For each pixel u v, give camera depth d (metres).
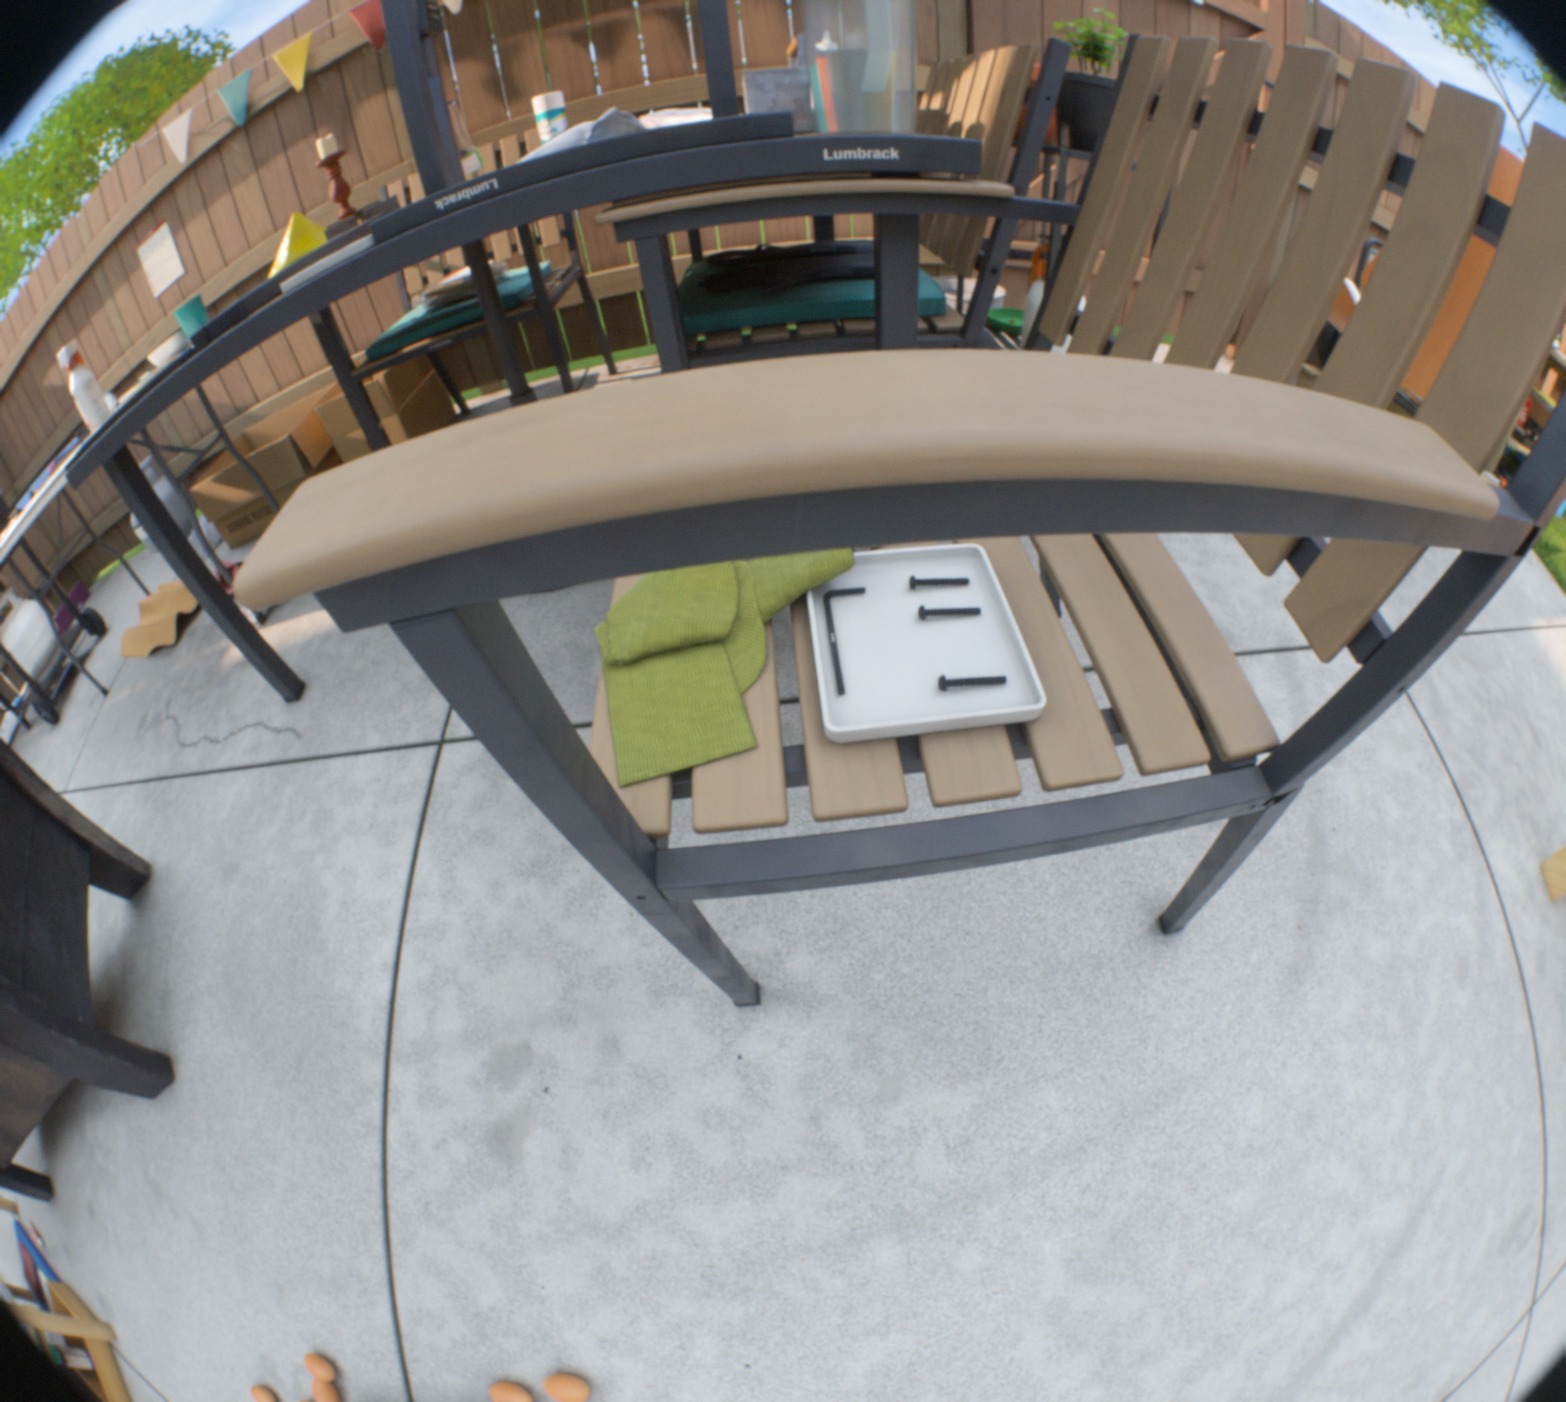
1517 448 1.251
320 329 0.978
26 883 0.375
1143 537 0.447
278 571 0.109
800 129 0.663
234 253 1.012
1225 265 0.286
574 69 0.944
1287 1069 0.525
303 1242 0.425
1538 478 0.115
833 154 0.403
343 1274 0.410
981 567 0.422
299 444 1.304
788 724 0.888
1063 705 0.356
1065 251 0.493
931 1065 0.606
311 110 0.732
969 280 1.484
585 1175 0.542
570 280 1.235
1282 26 0.536
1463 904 0.576
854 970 0.679
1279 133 0.184
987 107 0.531
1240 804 0.320
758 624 0.395
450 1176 0.527
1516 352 0.100
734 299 0.757
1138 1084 0.559
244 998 0.642
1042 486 0.132
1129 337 0.412
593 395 0.131
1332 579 0.258
